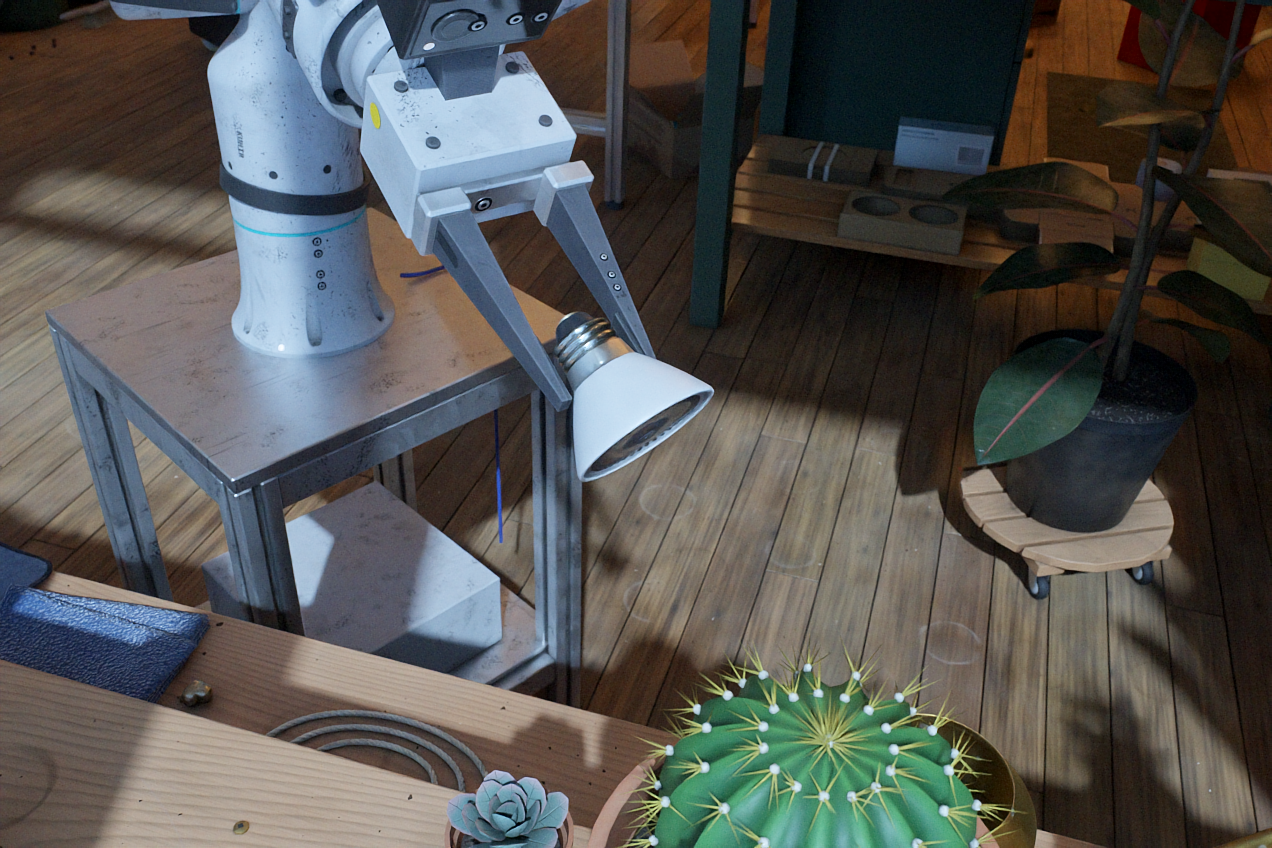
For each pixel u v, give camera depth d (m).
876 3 2.602
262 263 1.094
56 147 3.064
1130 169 3.153
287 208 1.055
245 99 1.003
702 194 2.231
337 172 1.064
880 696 1.583
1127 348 1.675
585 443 0.444
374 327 1.158
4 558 0.883
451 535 1.831
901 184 2.410
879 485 1.970
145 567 1.370
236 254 1.301
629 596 1.729
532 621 1.468
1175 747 1.526
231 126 1.025
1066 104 3.569
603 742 0.761
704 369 2.258
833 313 2.455
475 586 1.369
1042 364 1.589
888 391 2.212
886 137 2.756
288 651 0.819
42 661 0.792
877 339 2.372
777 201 2.406
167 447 1.068
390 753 0.749
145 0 0.932
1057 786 1.469
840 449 2.053
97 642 0.806
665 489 1.944
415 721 0.766
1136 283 1.545
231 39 1.017
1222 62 1.514
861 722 0.332
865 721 0.332
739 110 2.160
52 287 2.446
